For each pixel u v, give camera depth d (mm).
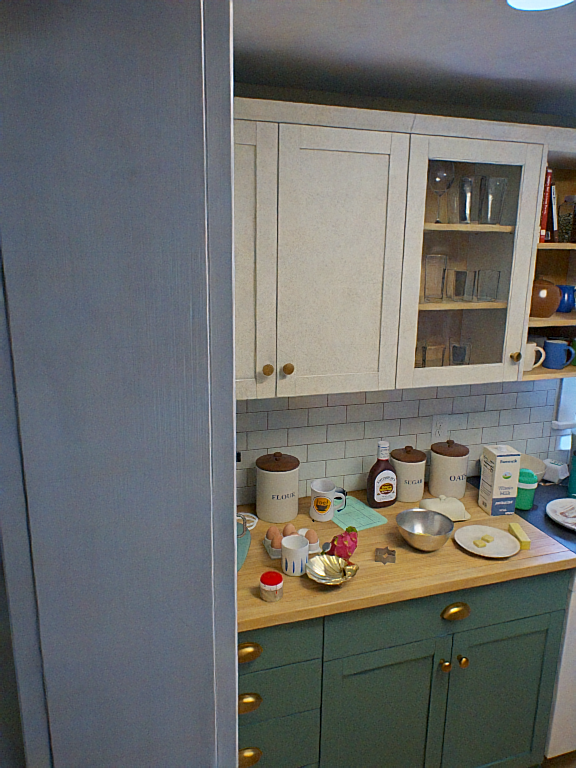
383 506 2056
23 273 335
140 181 343
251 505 2070
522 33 1311
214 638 432
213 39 342
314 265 1617
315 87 1788
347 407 2108
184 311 368
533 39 1348
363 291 1681
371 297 1693
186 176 350
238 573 1642
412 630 1653
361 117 1540
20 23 307
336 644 1580
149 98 334
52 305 344
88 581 390
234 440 405
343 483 2179
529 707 1896
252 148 1493
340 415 2107
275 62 1548
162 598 410
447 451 2114
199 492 400
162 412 379
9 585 379
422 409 2210
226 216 368
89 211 338
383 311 1707
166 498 394
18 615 386
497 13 1201
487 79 1674
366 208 1626
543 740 1944
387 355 1745
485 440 2337
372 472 2042
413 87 1771
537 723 1914
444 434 2259
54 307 344
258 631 1493
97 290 349
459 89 1785
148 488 388
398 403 2171
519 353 1856
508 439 2373
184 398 381
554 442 2453
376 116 1549
